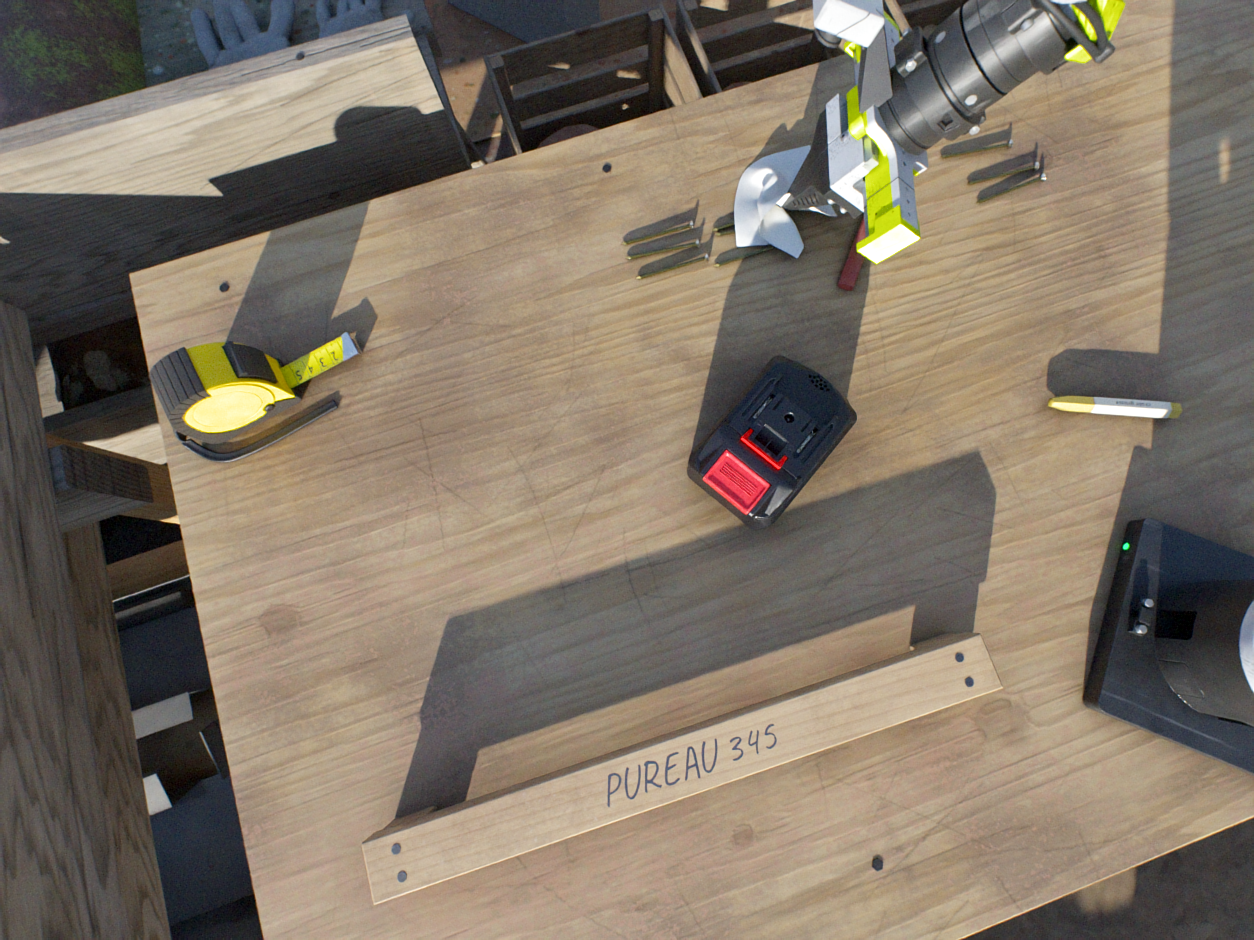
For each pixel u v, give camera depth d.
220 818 0.947
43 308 0.598
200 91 0.462
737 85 1.382
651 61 1.277
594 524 0.437
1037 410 0.454
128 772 0.610
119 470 0.554
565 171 0.494
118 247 0.561
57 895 0.394
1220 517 0.437
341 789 0.402
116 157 0.481
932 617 0.424
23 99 0.589
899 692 0.379
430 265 0.478
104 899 0.421
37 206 0.497
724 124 0.503
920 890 0.390
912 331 0.466
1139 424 0.451
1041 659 0.418
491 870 0.392
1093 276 0.475
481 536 0.435
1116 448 0.448
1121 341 0.464
